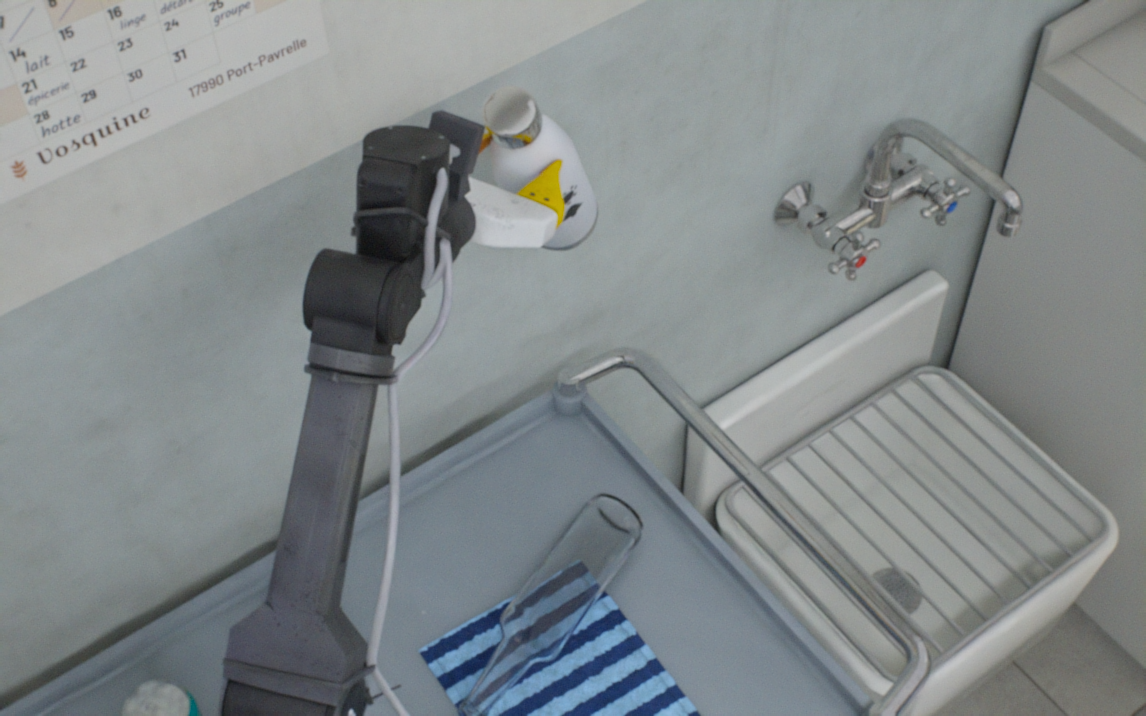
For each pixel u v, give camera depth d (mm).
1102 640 2473
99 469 1421
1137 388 2134
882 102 1850
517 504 1609
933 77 1885
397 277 964
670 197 1704
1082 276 2118
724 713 1457
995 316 2326
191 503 1538
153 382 1389
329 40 1253
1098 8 1978
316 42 1239
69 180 1184
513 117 1147
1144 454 2190
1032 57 2007
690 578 1549
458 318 1610
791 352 2139
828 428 2228
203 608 1522
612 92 1521
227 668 987
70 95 1128
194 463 1500
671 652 1498
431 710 1465
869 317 2163
